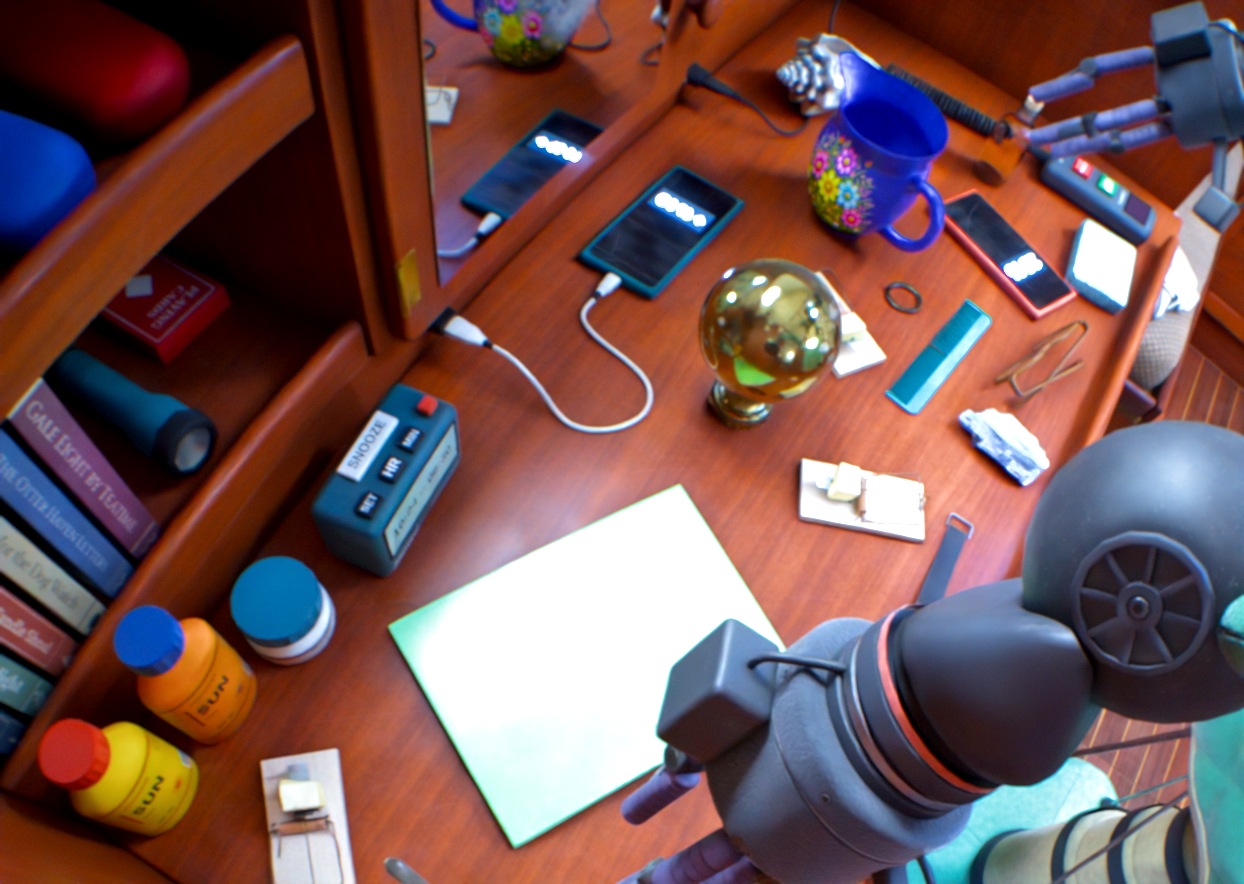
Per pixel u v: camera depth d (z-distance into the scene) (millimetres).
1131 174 750
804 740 245
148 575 429
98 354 465
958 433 647
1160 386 1068
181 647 393
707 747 268
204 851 497
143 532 438
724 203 622
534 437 573
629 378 593
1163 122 463
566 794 538
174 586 456
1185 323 1014
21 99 251
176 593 462
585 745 544
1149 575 164
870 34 707
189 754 501
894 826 250
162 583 442
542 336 584
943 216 574
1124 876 942
